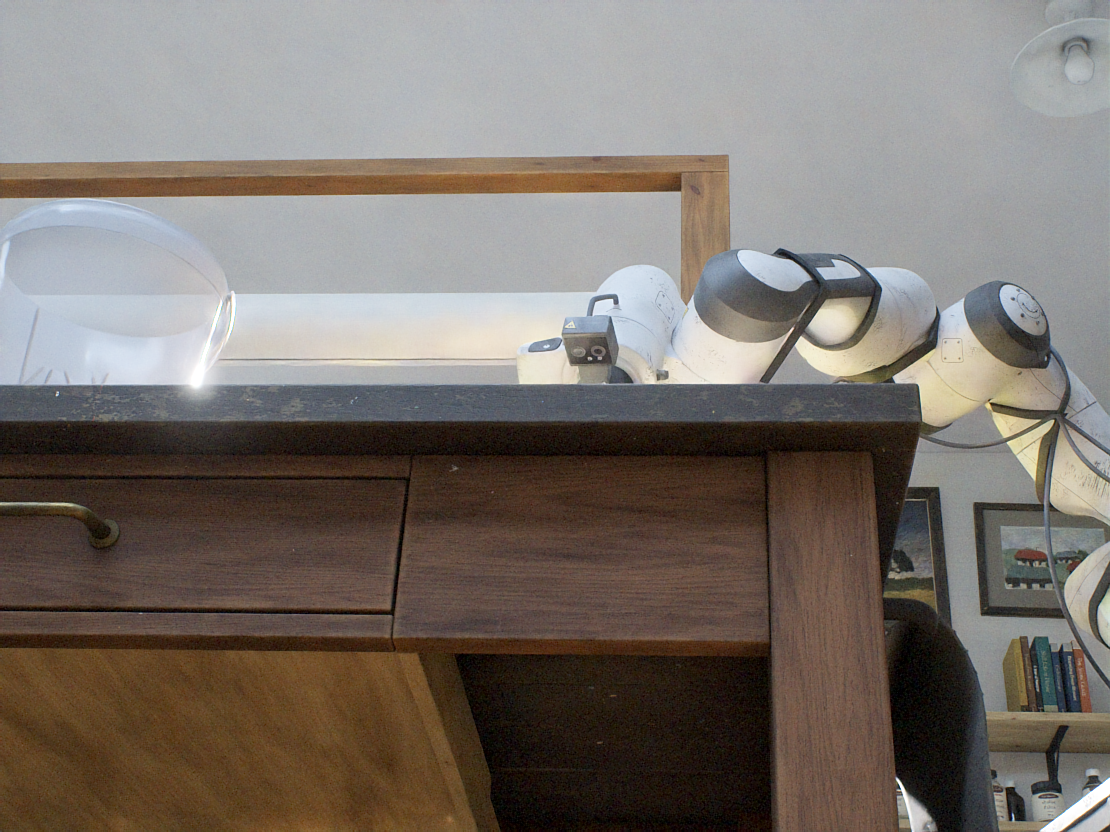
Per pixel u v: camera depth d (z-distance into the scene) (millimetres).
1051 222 3715
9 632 1023
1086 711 3937
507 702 1441
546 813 1696
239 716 1151
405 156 3616
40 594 1036
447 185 2367
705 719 1457
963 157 3540
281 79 3422
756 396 1043
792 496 1033
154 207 3803
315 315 2344
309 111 3503
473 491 1060
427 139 3565
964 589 4343
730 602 1003
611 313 1474
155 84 3451
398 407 1055
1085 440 1758
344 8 3243
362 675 1079
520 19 3252
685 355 1491
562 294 2348
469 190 2374
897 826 910
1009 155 3529
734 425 1034
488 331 2323
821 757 935
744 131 3500
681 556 1023
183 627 1017
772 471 1045
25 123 3572
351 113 3503
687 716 1452
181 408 1066
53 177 2392
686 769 1567
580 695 1421
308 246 3907
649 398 1047
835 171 3598
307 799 1298
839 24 3227
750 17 3222
